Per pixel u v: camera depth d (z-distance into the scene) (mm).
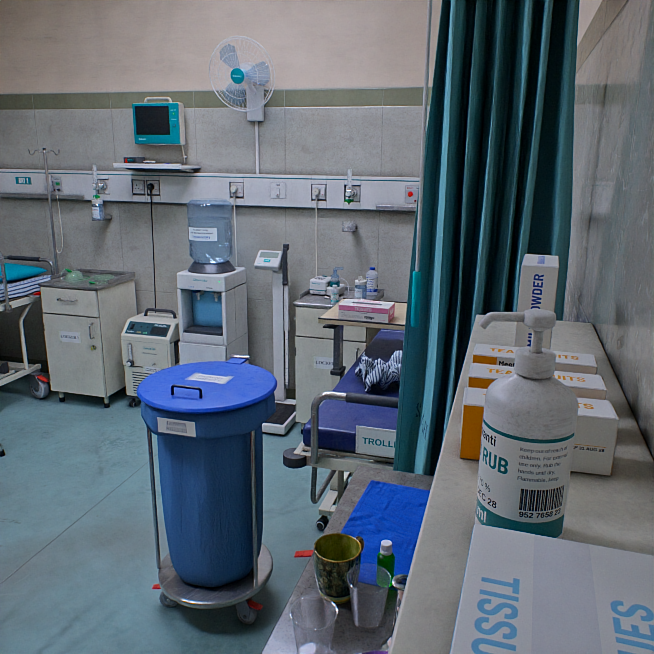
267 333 4184
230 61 3600
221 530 2108
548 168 1464
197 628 2228
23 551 2645
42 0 4030
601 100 1386
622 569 391
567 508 570
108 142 4149
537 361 467
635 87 978
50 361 4116
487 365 763
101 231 4335
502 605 359
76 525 2834
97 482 3204
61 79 4134
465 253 1560
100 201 4133
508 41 1413
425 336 1677
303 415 3702
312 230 3918
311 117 3742
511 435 469
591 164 1470
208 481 2040
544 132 1473
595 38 1618
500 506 487
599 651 326
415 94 3549
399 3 3458
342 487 2369
